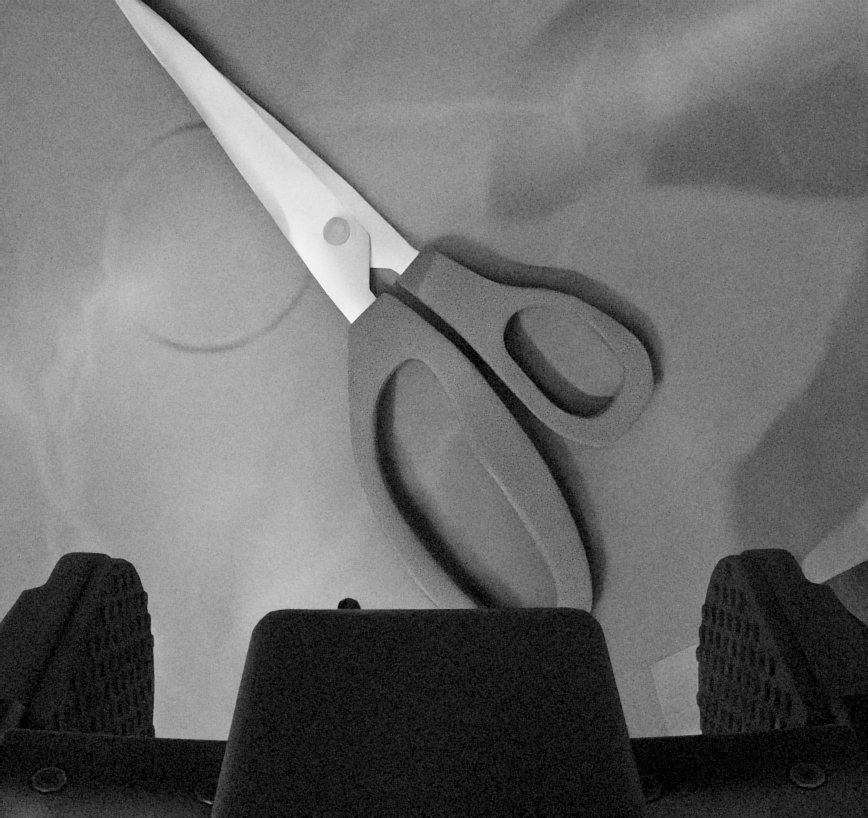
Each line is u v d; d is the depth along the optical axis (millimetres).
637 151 305
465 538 313
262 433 315
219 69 311
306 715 84
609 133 305
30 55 315
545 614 97
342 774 77
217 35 311
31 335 319
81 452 319
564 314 308
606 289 307
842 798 102
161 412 317
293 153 305
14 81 316
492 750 80
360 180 310
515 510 302
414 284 302
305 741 81
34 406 319
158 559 319
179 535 318
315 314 313
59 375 318
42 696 130
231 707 320
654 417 308
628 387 299
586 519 310
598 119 305
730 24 301
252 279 313
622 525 310
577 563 301
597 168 306
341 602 101
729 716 161
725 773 108
